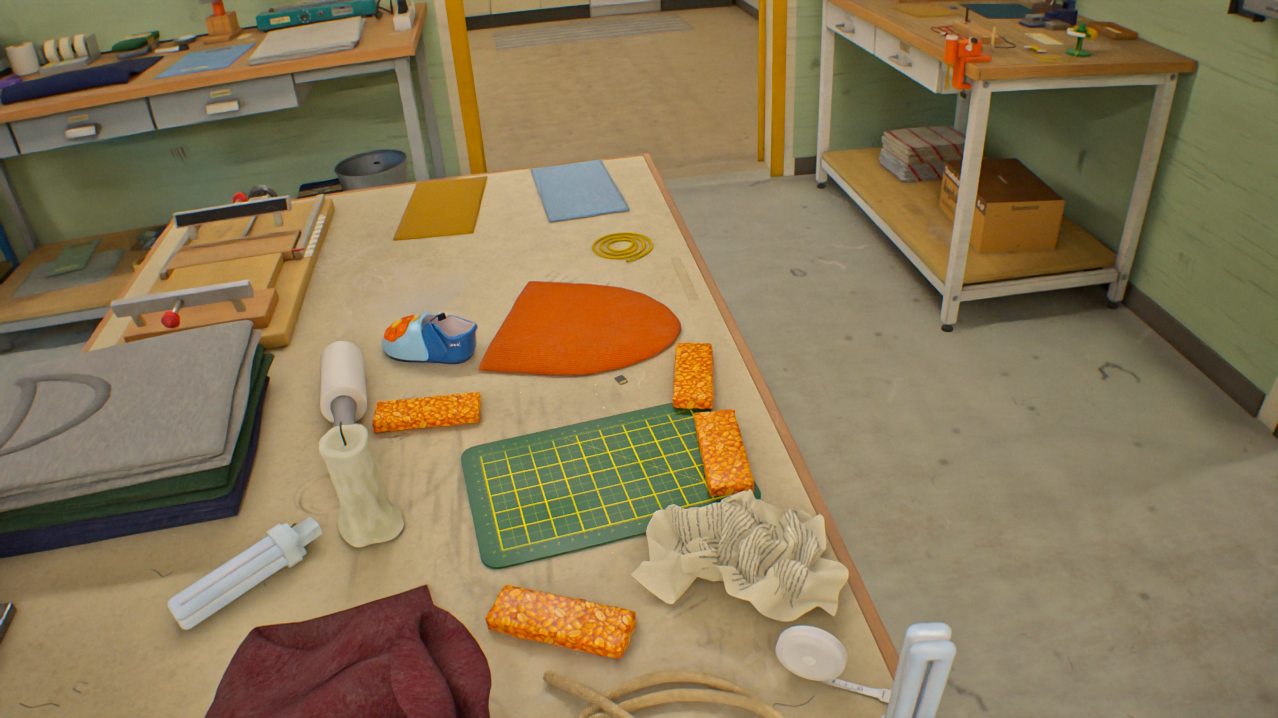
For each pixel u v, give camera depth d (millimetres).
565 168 1540
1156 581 1779
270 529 764
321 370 967
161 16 2979
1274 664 1565
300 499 847
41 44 2941
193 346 931
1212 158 2248
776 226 3359
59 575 766
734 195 3630
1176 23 2285
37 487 752
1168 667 1593
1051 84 2245
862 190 3198
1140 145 2551
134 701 646
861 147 3765
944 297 2625
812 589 695
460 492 845
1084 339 2592
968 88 2241
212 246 1283
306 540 775
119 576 764
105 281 2970
